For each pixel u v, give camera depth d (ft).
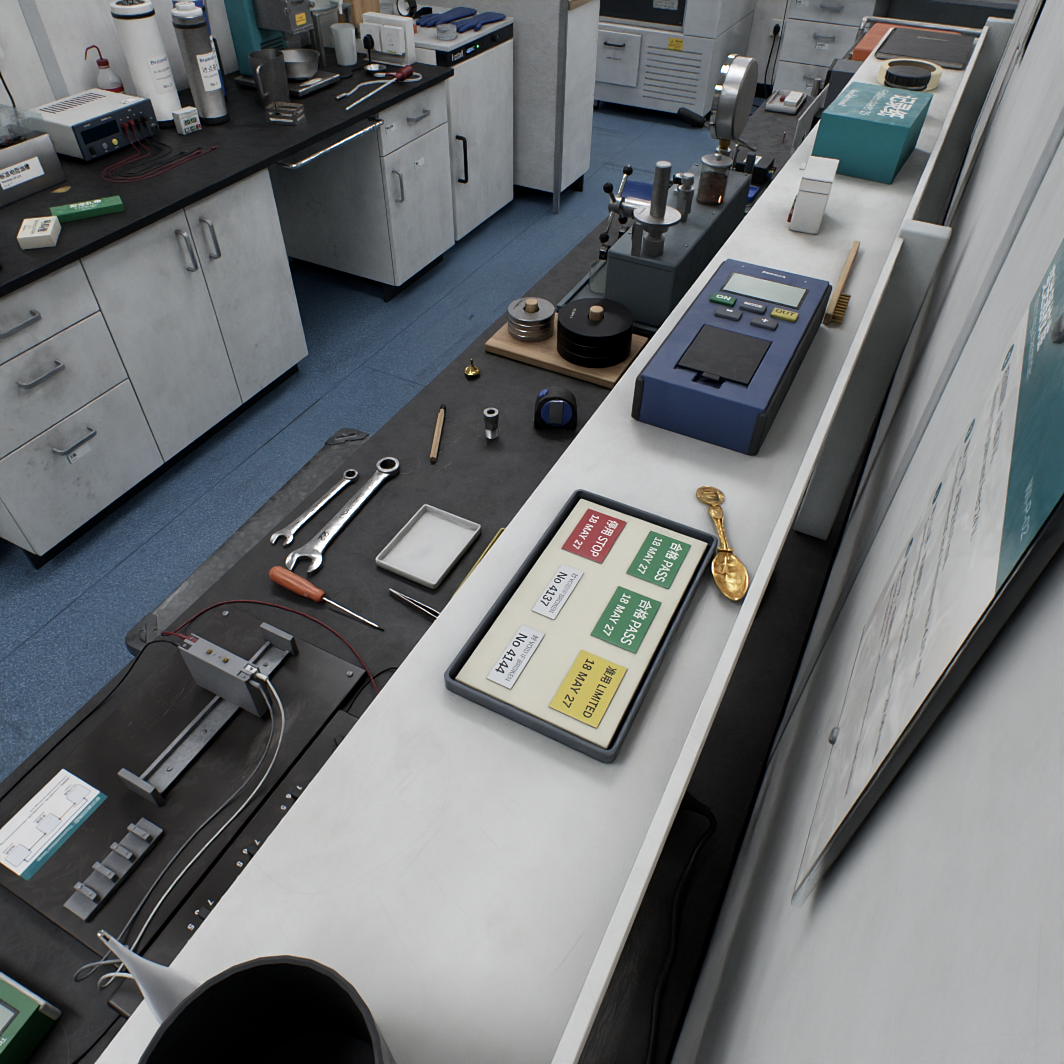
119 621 6.843
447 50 9.981
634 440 2.073
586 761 1.411
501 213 12.986
